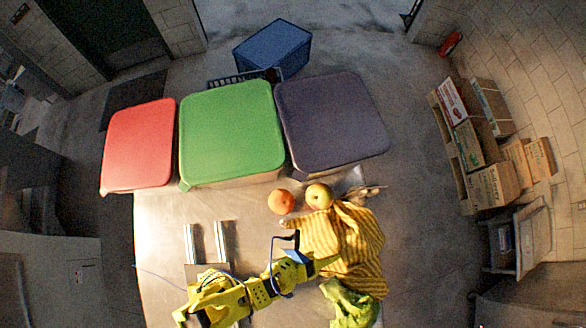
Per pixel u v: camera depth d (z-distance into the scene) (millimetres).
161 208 564
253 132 424
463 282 1188
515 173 967
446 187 1446
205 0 2236
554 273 494
